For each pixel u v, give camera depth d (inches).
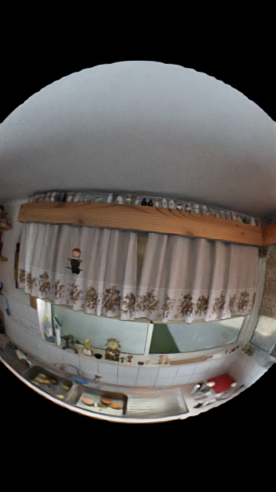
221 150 16.35
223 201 32.58
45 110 8.83
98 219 32.29
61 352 32.35
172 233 32.04
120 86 7.78
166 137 16.79
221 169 20.98
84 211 32.60
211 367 31.09
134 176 28.70
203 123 12.30
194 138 15.72
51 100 7.16
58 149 19.16
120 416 10.37
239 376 20.18
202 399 16.34
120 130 16.13
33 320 33.83
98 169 26.64
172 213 32.46
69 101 8.89
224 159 18.13
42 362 29.10
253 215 35.28
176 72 4.01
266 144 9.68
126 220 32.23
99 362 32.25
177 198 36.25
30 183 30.16
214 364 31.28
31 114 8.02
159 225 32.06
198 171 23.55
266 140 8.85
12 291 35.25
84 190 36.28
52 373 25.86
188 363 32.78
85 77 4.58
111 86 7.64
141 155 21.79
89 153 21.43
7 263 36.69
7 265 36.59
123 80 6.65
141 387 30.03
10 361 14.09
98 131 16.15
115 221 32.21
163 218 32.29
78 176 29.19
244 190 24.81
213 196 31.44
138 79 6.50
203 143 16.21
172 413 11.43
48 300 34.15
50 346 32.52
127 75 5.65
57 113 10.57
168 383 30.49
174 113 11.90
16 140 12.41
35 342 32.34
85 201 33.47
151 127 15.18
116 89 8.30
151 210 32.55
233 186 24.91
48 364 29.99
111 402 20.85
